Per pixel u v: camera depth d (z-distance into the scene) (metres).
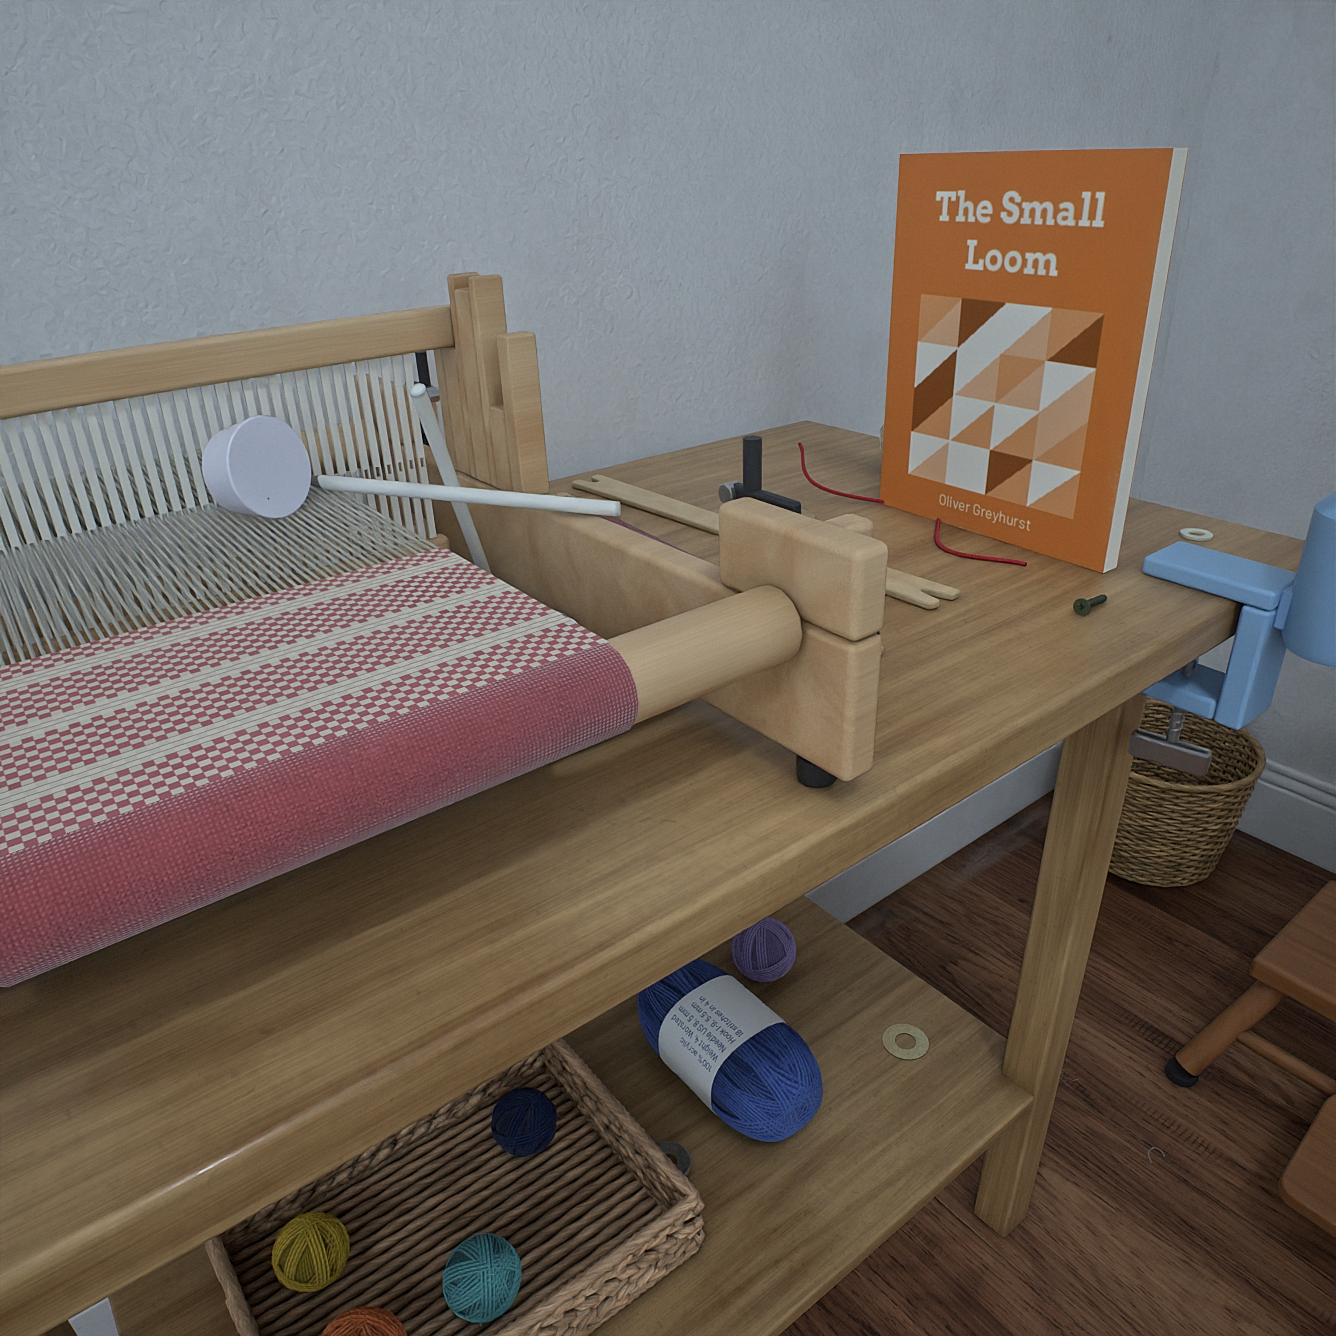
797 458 0.868
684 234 0.855
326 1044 0.301
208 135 0.611
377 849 0.388
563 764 0.439
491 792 0.421
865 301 1.018
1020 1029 0.867
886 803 0.408
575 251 0.797
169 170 0.605
